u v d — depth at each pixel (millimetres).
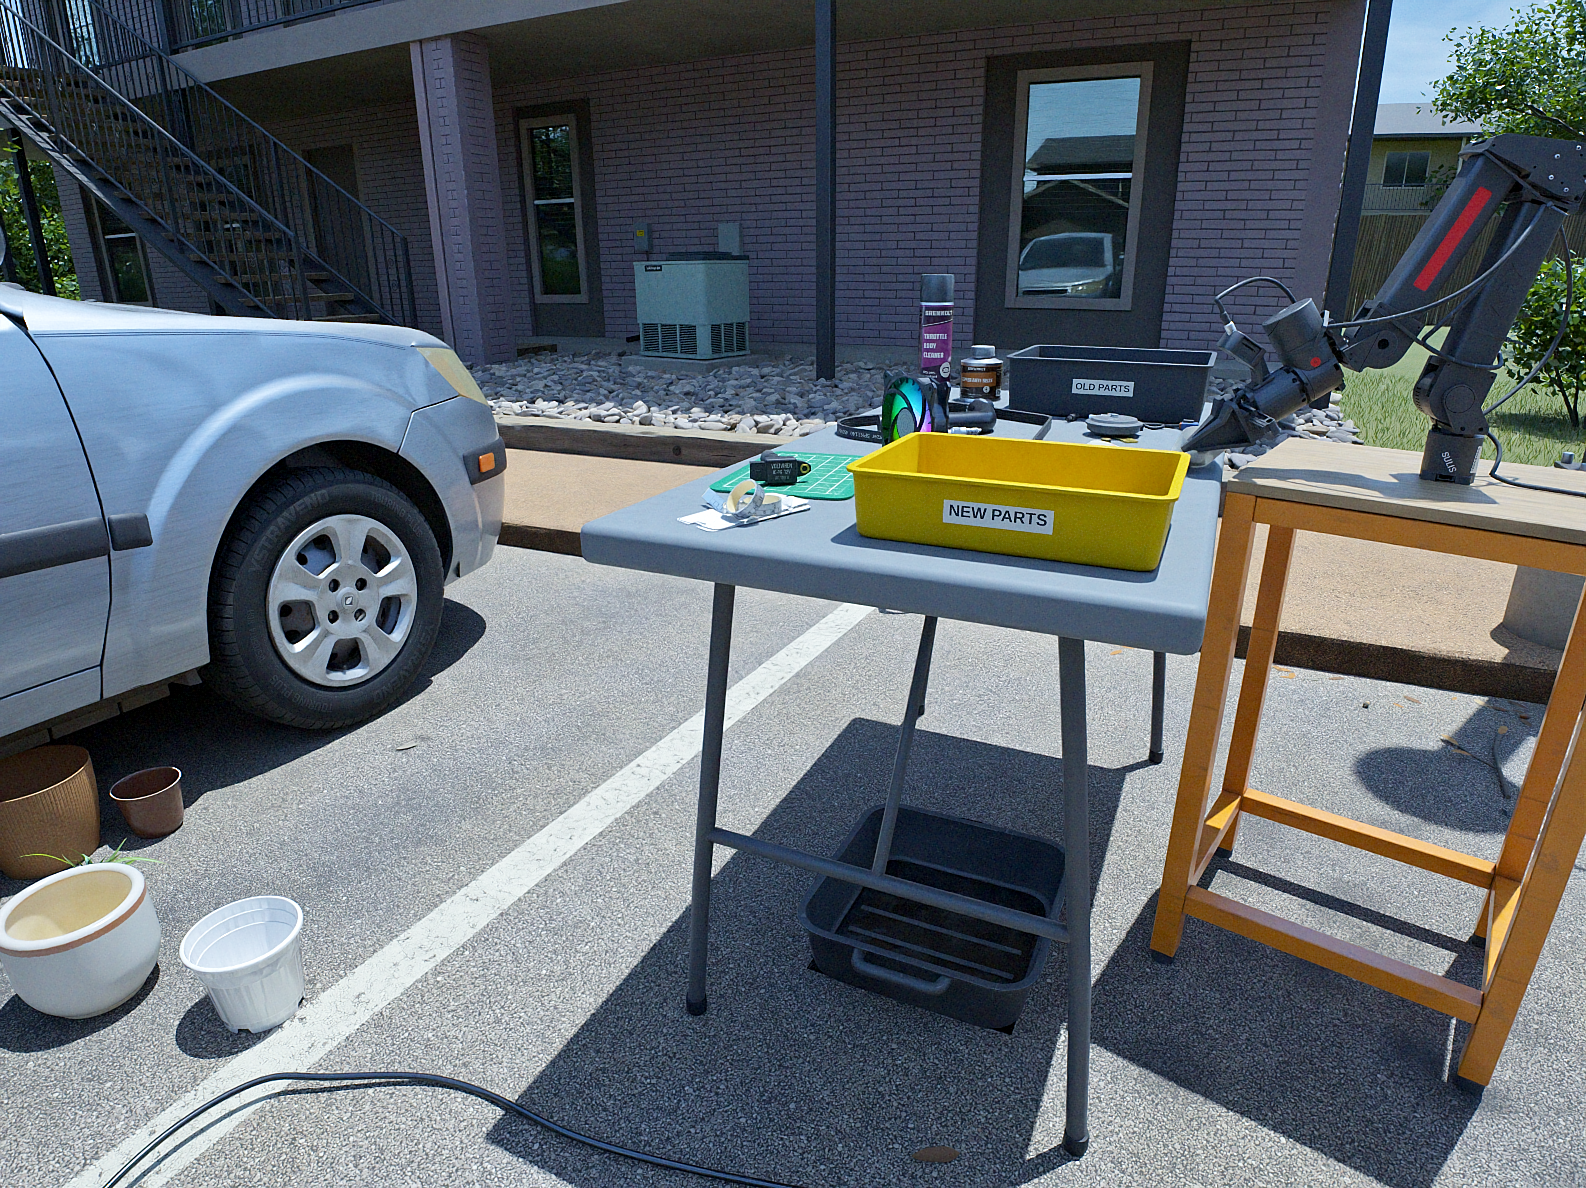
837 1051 1202
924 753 1945
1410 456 1226
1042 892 1487
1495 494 1021
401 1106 1117
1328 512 1035
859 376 6244
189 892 1508
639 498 3686
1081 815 904
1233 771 1527
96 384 1491
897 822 1585
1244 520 1096
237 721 2097
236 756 1944
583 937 1415
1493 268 940
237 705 1899
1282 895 1484
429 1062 1183
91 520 1490
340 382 1922
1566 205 944
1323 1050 1181
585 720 2099
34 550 1410
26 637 1426
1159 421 1494
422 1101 1125
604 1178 1028
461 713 2135
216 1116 1094
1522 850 1277
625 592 2919
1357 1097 1108
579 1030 1238
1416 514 977
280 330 1810
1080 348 1754
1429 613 2412
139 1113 1094
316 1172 1027
